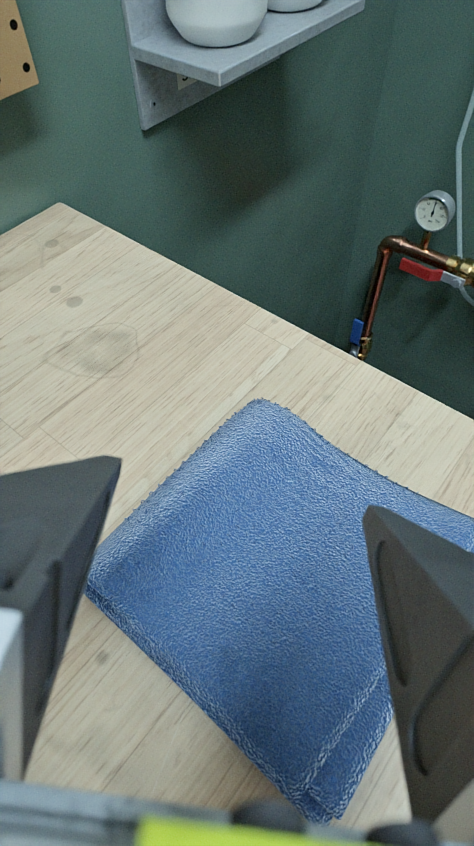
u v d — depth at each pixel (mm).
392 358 1204
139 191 551
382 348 1204
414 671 88
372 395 333
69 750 223
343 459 295
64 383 345
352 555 260
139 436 318
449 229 917
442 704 79
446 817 72
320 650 233
